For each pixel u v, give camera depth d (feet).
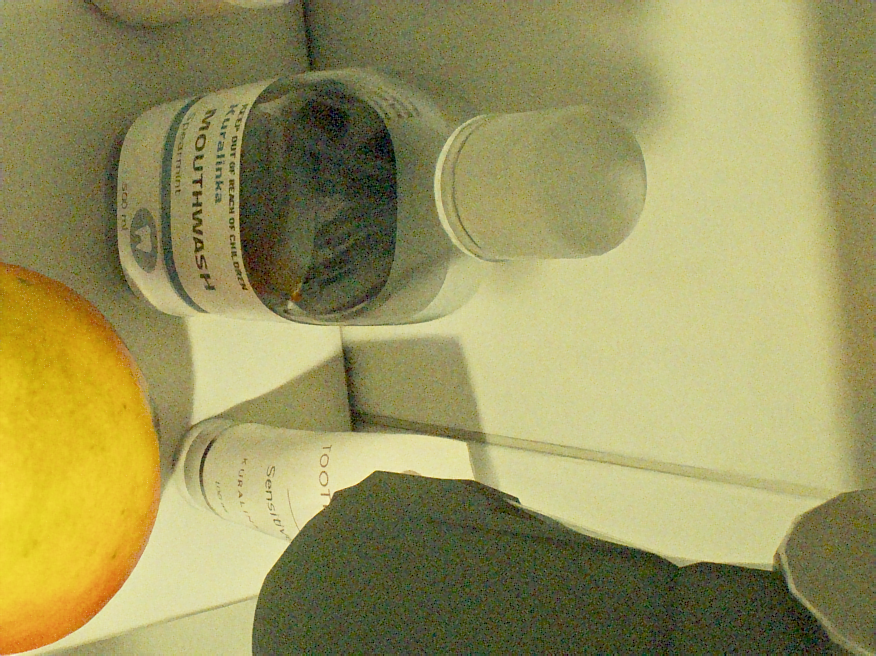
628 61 1.403
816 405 1.265
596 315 1.493
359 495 0.222
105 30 1.747
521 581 0.201
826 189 1.224
